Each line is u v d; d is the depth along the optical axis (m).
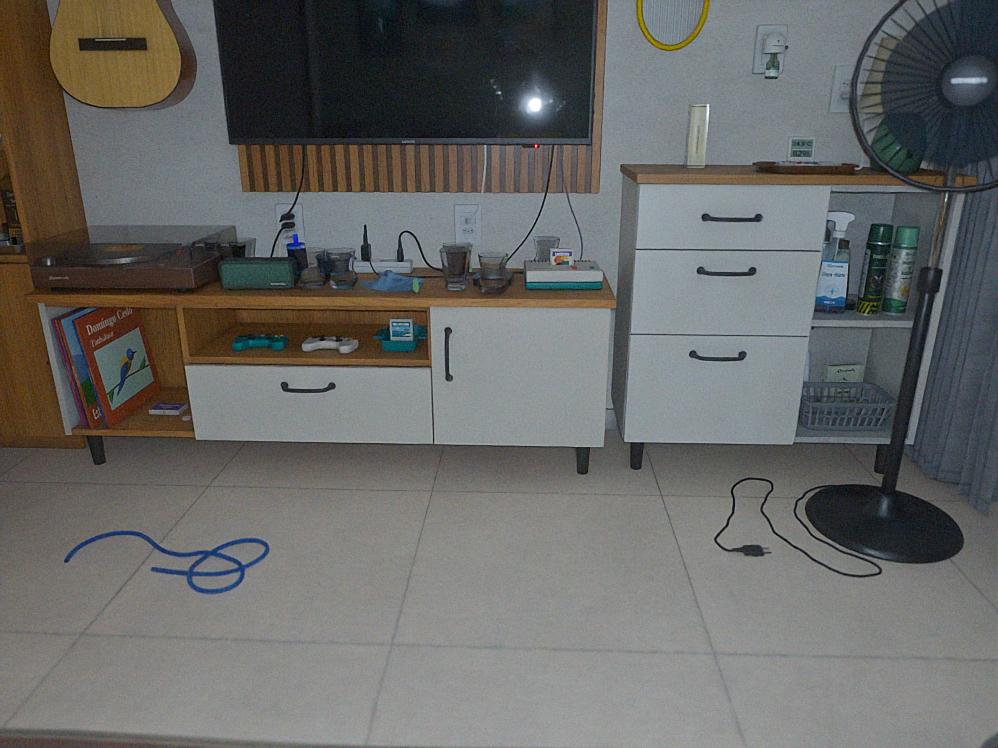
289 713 1.261
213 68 2.074
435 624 1.482
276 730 1.226
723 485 2.030
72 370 2.019
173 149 2.154
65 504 1.929
